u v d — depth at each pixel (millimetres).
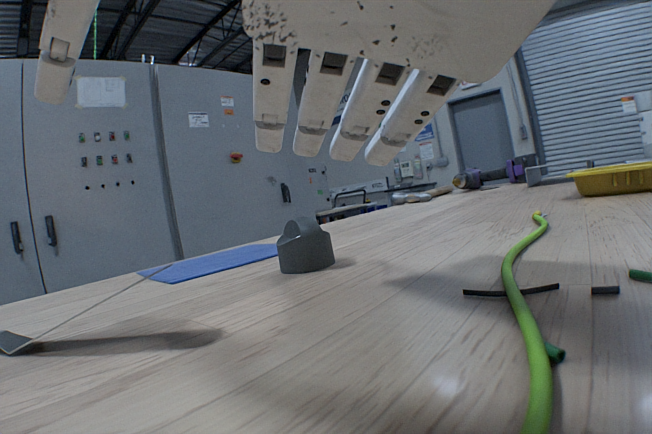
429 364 81
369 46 88
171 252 1828
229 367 98
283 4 76
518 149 4319
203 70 2054
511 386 62
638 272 89
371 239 326
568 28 3430
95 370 102
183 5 4269
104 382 92
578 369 59
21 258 1228
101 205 1551
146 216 1735
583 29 3298
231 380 89
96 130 1543
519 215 296
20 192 1243
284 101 129
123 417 71
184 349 117
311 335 116
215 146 2099
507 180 4644
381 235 341
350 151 171
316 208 3407
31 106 1280
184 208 1912
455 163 5007
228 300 183
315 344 107
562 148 3861
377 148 167
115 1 3631
